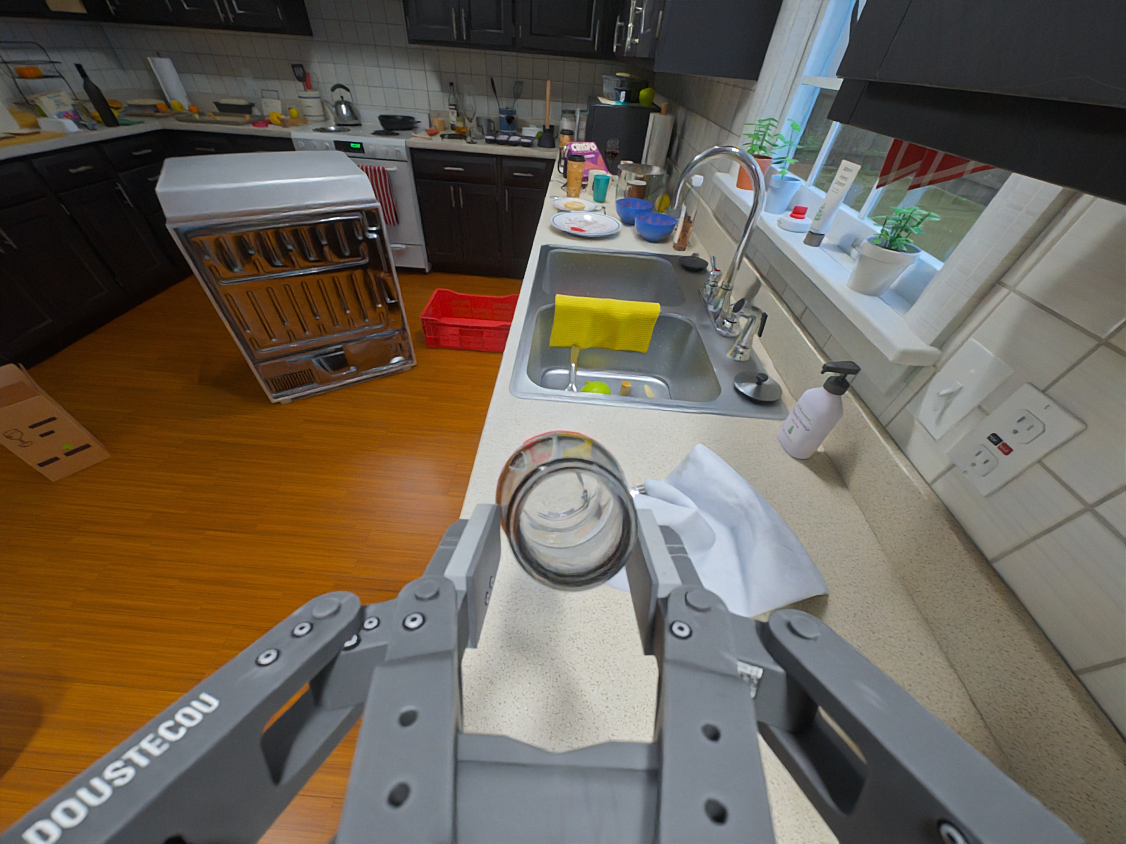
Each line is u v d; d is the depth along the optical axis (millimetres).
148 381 2073
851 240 757
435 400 2103
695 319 1008
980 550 445
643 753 55
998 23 170
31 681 1117
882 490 564
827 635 73
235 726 56
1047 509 387
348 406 2029
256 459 1746
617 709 401
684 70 1112
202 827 53
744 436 707
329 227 1627
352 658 74
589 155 1911
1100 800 320
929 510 492
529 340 888
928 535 490
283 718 75
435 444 1876
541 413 718
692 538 506
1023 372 417
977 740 399
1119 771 311
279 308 1724
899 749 54
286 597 1332
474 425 1985
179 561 1397
